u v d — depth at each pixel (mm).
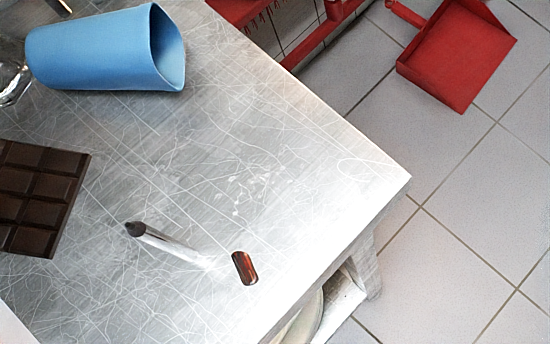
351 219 496
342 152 513
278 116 520
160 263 478
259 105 522
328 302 1157
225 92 524
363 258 811
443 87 1523
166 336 462
